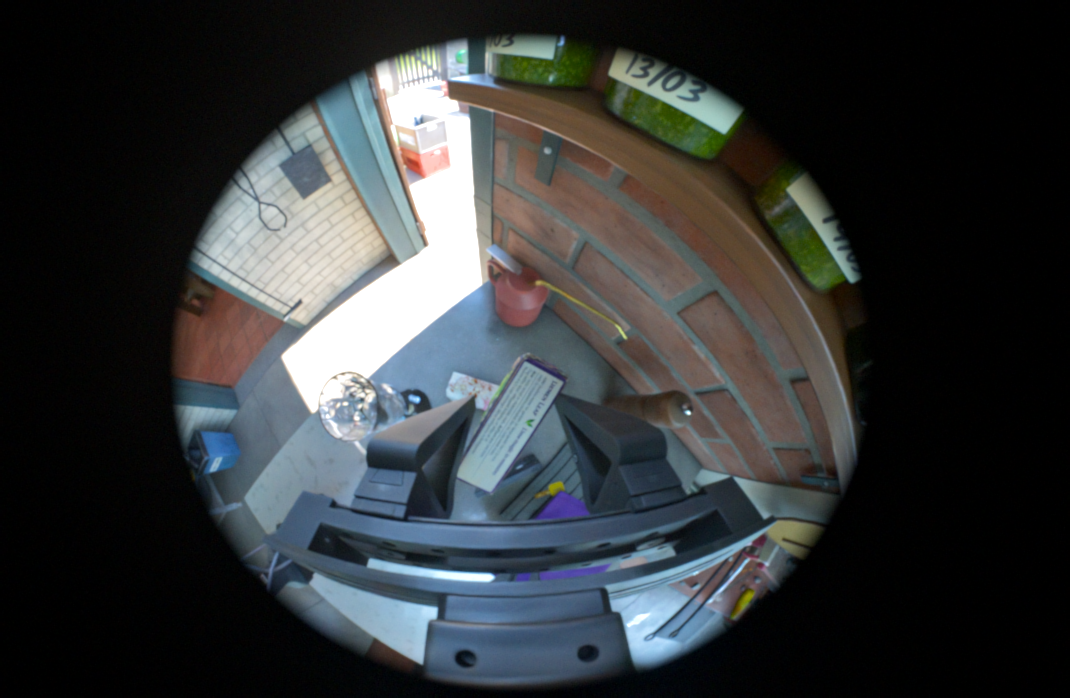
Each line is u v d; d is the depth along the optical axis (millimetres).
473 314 394
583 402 115
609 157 75
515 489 338
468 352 378
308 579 196
